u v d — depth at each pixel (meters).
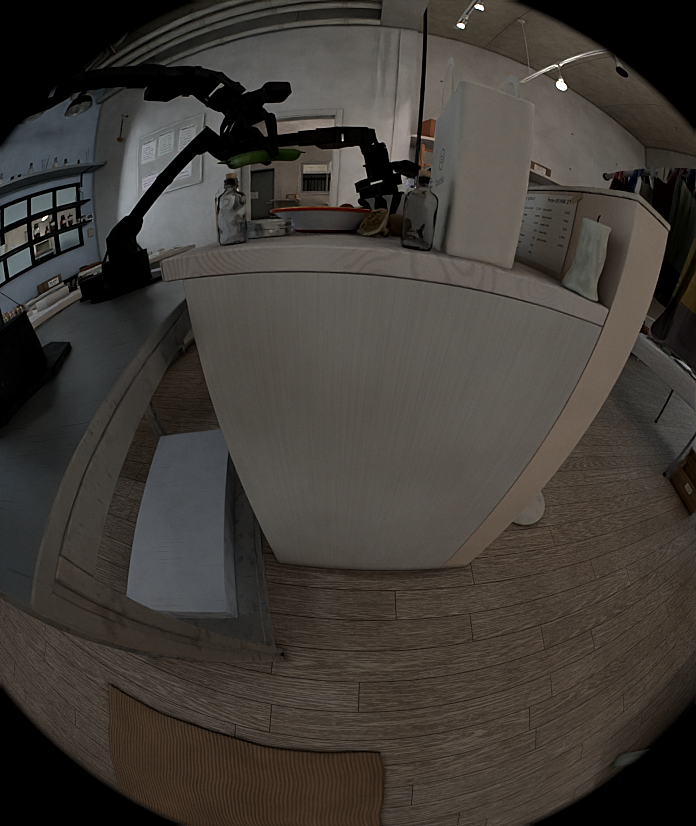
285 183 3.997
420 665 0.595
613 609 0.604
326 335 0.317
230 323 0.306
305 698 0.501
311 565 0.839
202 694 0.443
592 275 0.239
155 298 0.358
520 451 0.444
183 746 0.256
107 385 0.170
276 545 0.735
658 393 2.239
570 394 0.356
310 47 0.810
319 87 1.213
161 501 0.704
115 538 0.777
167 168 0.316
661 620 0.439
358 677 0.567
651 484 1.103
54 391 0.160
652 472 1.184
